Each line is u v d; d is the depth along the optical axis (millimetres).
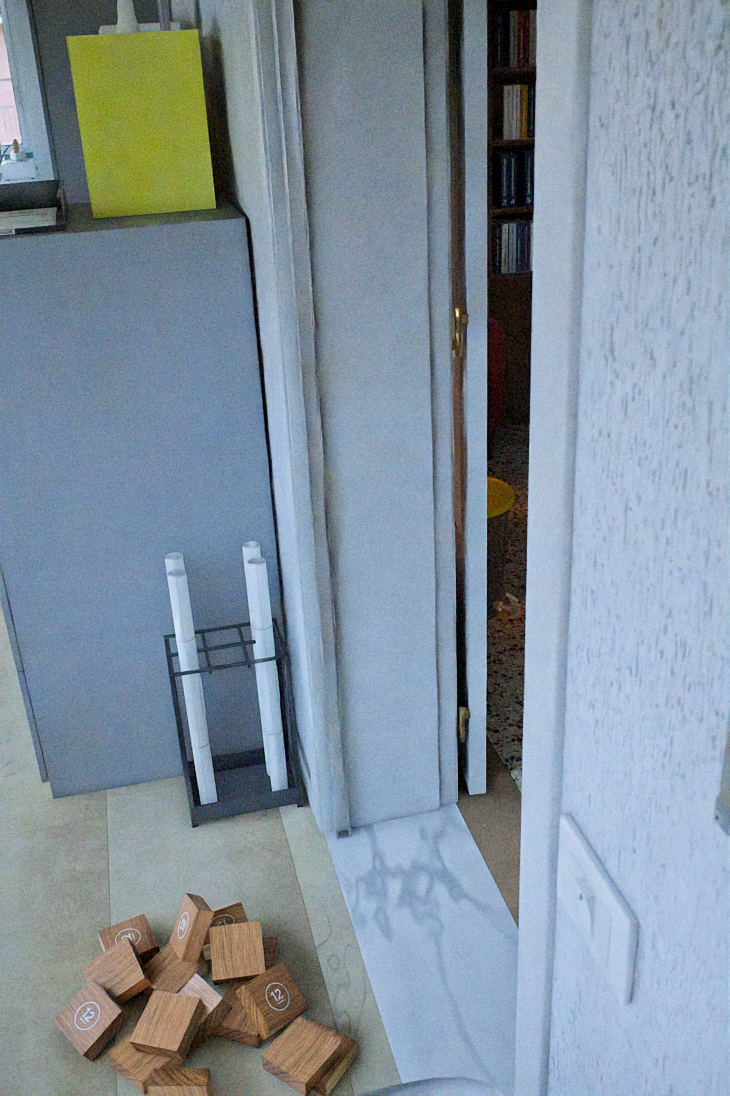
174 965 2031
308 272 1858
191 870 2316
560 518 711
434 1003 1963
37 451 2199
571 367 665
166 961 2041
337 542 2105
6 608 2328
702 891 604
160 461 2271
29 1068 1872
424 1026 1918
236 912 2105
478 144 1865
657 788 644
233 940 2000
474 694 2369
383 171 1827
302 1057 1791
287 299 1880
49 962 2094
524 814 884
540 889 867
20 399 2146
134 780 2593
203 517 2349
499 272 4531
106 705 2487
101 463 2242
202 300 2151
